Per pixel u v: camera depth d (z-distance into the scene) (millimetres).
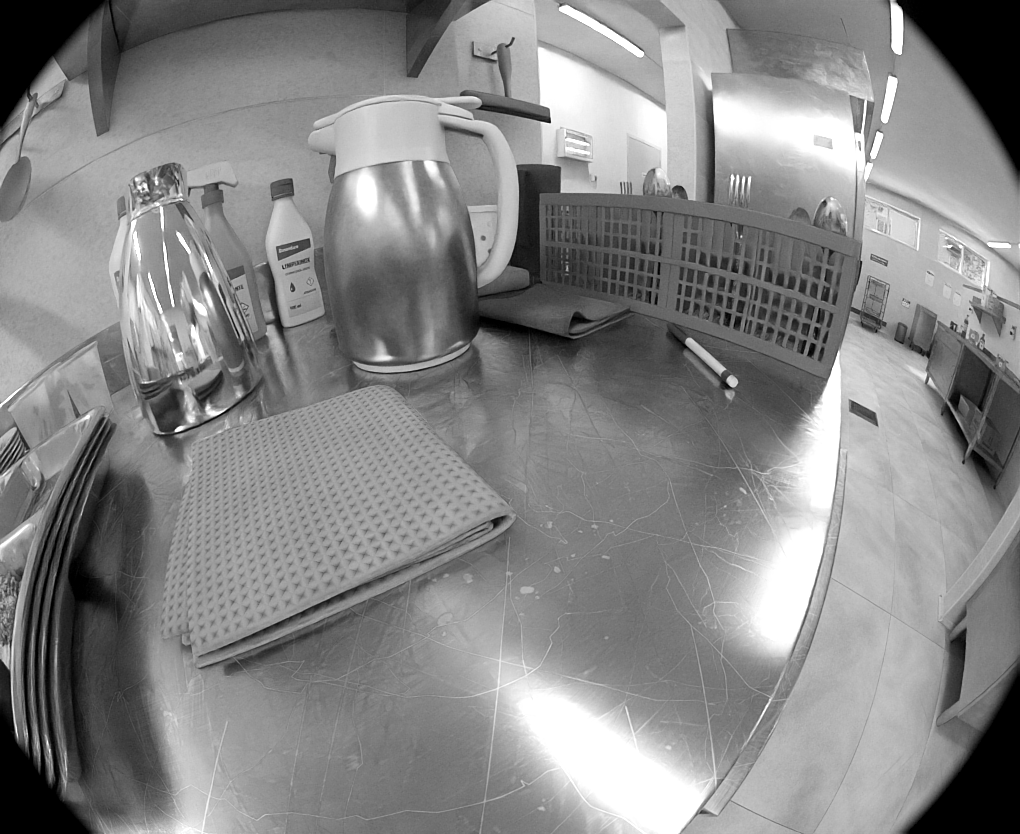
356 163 208
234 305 255
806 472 165
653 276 389
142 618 93
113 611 89
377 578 128
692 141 1138
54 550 70
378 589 124
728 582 118
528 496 170
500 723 84
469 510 144
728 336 346
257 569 117
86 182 172
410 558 127
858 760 275
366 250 230
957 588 423
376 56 385
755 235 273
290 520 141
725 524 144
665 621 109
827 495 147
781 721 529
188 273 199
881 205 3094
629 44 1852
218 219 322
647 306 413
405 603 122
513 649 107
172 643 89
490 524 145
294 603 106
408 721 84
